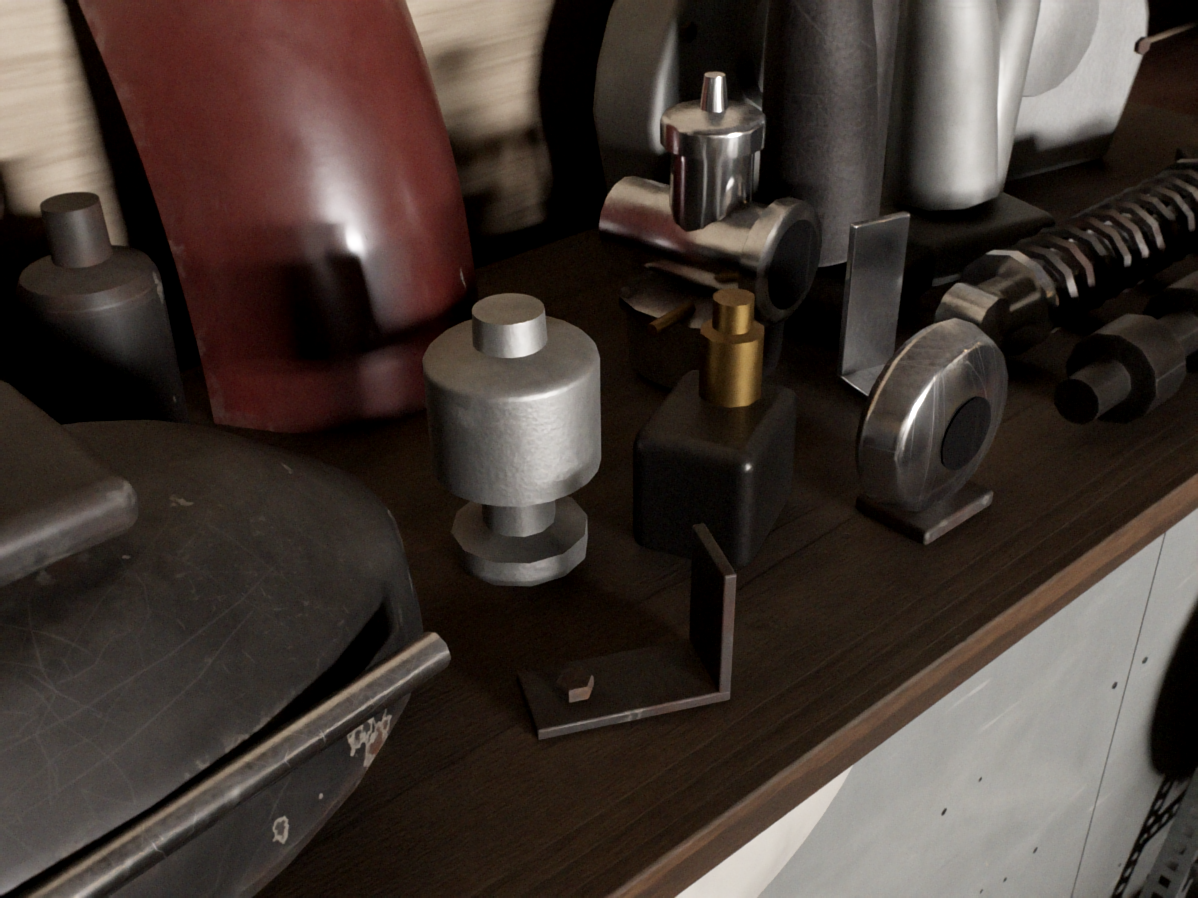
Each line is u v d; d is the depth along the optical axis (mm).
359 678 431
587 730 491
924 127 792
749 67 810
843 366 704
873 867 1173
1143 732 1537
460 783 470
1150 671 1466
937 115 784
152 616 396
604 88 799
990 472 633
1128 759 1540
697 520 560
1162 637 1447
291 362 657
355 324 654
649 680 506
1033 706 1274
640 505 569
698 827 450
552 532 572
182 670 397
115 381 611
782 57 694
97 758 374
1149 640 1422
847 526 598
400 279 660
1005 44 786
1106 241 760
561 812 457
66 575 394
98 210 596
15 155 662
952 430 565
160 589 401
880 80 728
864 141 717
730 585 473
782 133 715
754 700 503
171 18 609
